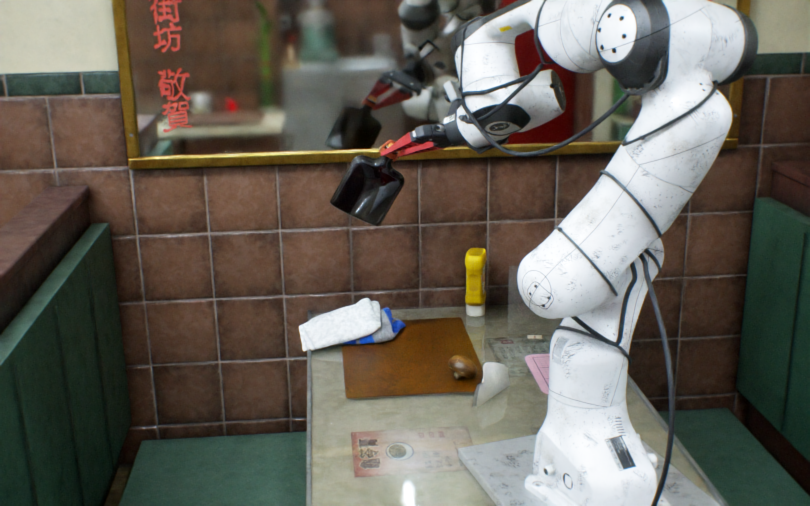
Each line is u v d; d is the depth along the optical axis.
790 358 2.028
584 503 1.324
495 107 1.482
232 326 2.173
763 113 2.133
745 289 2.258
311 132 2.042
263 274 2.142
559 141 2.096
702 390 2.330
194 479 2.052
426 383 1.791
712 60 1.157
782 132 2.148
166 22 1.948
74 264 1.777
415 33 1.998
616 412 1.353
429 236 2.149
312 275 2.152
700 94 1.135
